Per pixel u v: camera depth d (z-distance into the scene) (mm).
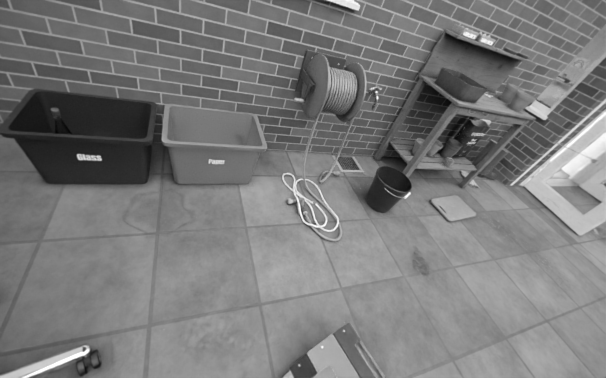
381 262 1631
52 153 1228
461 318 1508
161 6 1302
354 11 1587
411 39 1828
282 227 1600
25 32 1223
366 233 1775
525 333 1565
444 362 1292
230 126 1789
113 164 1364
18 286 1011
